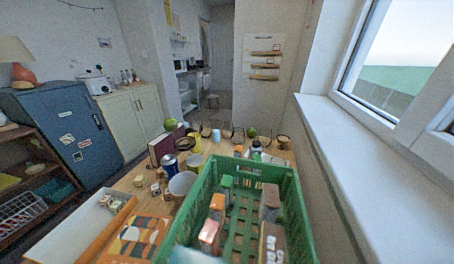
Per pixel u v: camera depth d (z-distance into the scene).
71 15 1.282
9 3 0.980
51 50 1.196
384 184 0.309
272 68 1.424
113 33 1.636
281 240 0.307
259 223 0.414
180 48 2.862
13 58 0.881
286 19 1.221
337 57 0.825
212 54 4.382
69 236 0.422
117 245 0.386
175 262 0.219
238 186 0.553
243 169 0.666
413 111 0.357
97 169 1.355
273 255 0.284
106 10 1.538
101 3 1.486
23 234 0.963
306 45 0.981
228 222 0.459
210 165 0.503
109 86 1.427
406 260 0.197
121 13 1.620
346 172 0.340
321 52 0.835
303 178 0.654
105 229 0.404
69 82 1.136
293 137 0.966
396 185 0.307
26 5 1.047
